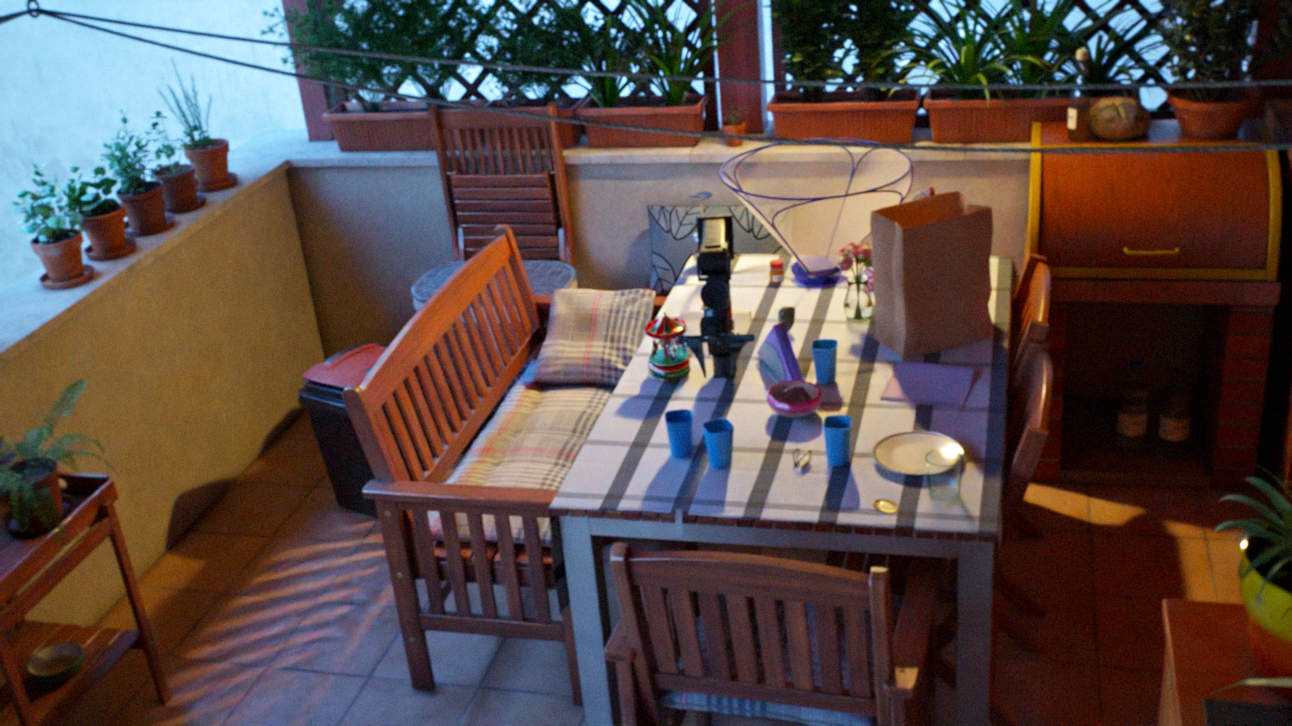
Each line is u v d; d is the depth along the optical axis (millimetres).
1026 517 4269
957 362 3506
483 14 4889
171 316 4559
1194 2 3950
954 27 4425
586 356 4262
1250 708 1573
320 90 5282
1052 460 4404
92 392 4181
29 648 3743
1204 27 4037
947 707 3528
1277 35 3918
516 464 3881
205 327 4753
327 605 4200
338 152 5216
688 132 1351
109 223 4317
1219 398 4207
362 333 5501
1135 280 4056
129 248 4381
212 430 4816
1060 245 4082
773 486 3052
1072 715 3458
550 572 3528
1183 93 4211
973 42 4456
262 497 4830
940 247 3444
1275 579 1538
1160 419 4373
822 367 3440
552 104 4794
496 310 4286
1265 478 4338
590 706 3329
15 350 3824
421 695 3771
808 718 2842
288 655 3991
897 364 3486
